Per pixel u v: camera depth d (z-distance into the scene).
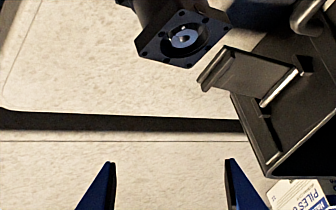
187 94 0.684
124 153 0.749
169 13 0.427
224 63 0.553
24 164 0.703
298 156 0.671
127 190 0.832
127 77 0.626
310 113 0.574
